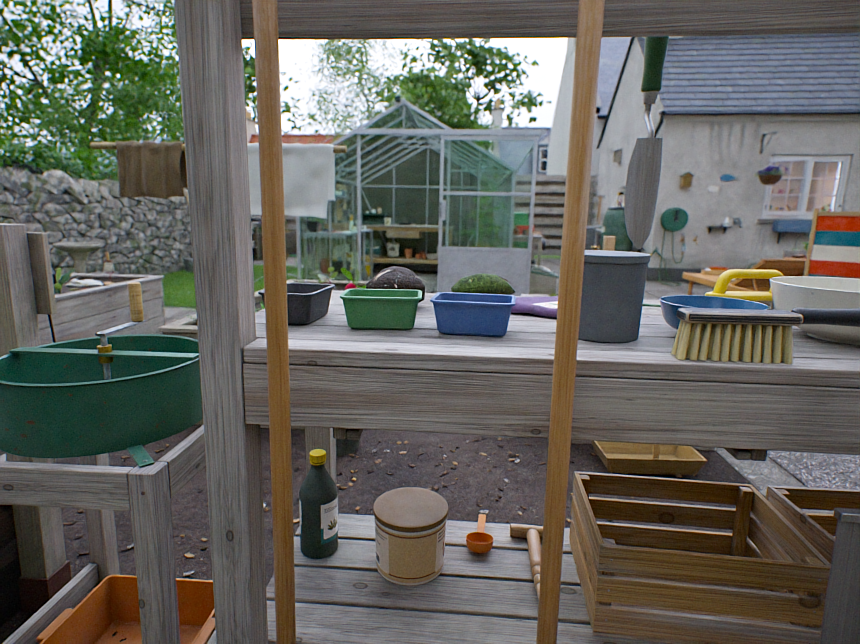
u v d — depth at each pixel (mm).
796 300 825
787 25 660
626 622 921
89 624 1292
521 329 878
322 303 922
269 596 1013
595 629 930
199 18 656
